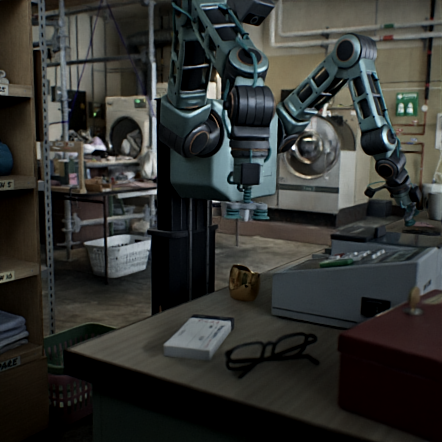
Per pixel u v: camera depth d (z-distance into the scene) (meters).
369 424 0.590
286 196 7.961
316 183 7.698
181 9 1.138
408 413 0.569
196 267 1.794
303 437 0.596
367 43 1.594
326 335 0.850
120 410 0.767
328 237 6.884
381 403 0.587
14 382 2.063
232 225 7.672
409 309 0.689
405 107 8.600
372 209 8.761
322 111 7.557
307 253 6.001
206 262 1.833
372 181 9.024
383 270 0.825
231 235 6.989
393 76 8.650
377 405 0.590
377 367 0.586
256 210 1.013
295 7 9.348
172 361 0.745
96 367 0.749
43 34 2.733
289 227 7.582
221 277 4.952
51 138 10.235
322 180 7.647
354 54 1.584
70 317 3.833
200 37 1.125
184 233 1.723
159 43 10.259
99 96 11.093
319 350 0.790
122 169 6.493
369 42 1.603
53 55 10.094
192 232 1.759
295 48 9.437
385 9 8.595
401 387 0.570
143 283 4.719
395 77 8.635
